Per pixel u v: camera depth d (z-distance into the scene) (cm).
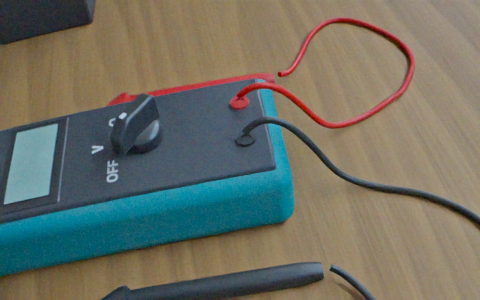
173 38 41.2
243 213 29.2
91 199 27.2
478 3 43.7
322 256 29.8
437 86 37.5
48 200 27.1
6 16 40.3
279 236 30.6
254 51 39.9
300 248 30.1
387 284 28.8
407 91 37.2
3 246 26.9
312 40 40.6
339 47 40.0
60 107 37.1
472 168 33.3
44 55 40.8
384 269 29.3
